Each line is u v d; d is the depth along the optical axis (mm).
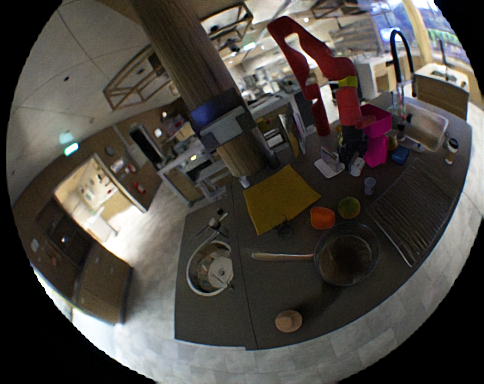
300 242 431
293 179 690
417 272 297
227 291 449
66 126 996
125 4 363
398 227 259
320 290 267
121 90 1825
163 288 1222
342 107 348
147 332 561
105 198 4066
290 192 635
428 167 282
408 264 145
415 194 266
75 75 582
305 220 491
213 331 286
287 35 432
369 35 2699
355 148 380
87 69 702
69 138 1286
